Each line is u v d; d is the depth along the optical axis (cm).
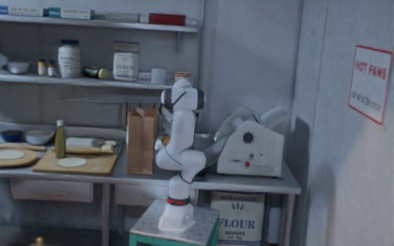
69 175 275.0
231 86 340.9
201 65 335.7
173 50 335.1
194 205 280.4
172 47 334.7
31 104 343.5
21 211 361.9
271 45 334.5
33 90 341.2
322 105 267.7
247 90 341.6
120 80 322.0
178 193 243.9
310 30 303.9
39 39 333.0
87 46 334.4
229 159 286.9
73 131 345.2
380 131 186.2
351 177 215.3
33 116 345.5
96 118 345.9
